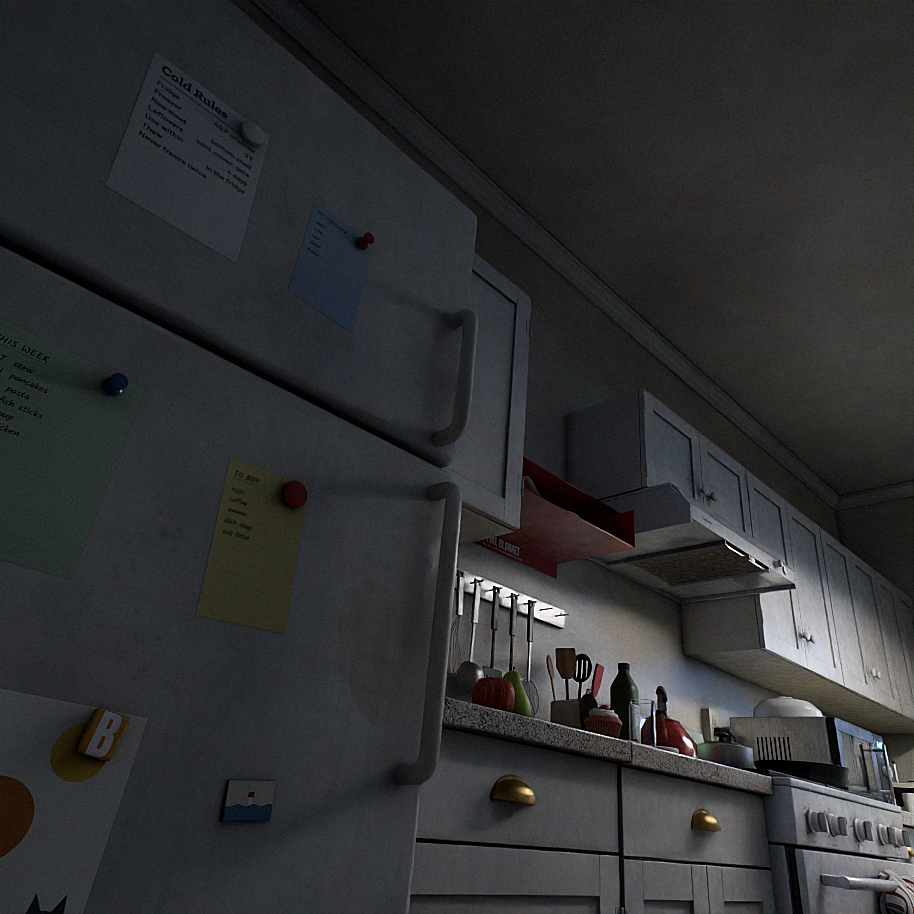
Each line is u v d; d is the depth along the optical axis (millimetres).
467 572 2024
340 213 983
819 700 3370
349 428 892
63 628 608
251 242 859
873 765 2713
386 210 1056
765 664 2815
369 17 2104
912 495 4383
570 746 1213
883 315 3063
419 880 966
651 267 2914
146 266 751
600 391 2881
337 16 2110
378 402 941
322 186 972
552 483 2096
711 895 1441
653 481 2319
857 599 3479
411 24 2110
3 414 618
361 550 855
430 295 1078
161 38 844
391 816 790
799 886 1600
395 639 856
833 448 4101
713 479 2679
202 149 843
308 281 907
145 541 675
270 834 688
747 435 3905
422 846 983
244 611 727
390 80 2274
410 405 983
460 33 2121
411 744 834
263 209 886
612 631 2495
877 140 2327
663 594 2790
